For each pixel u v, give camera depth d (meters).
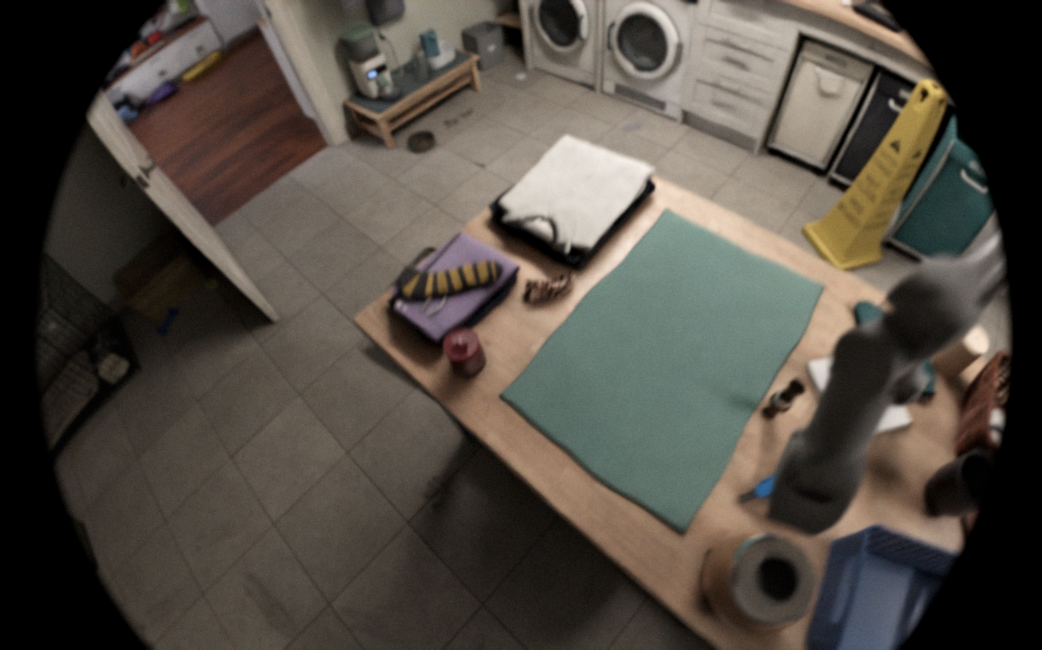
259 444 1.792
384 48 2.729
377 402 1.841
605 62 2.676
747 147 2.437
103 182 1.907
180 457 1.792
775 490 0.474
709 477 0.702
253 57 4.023
